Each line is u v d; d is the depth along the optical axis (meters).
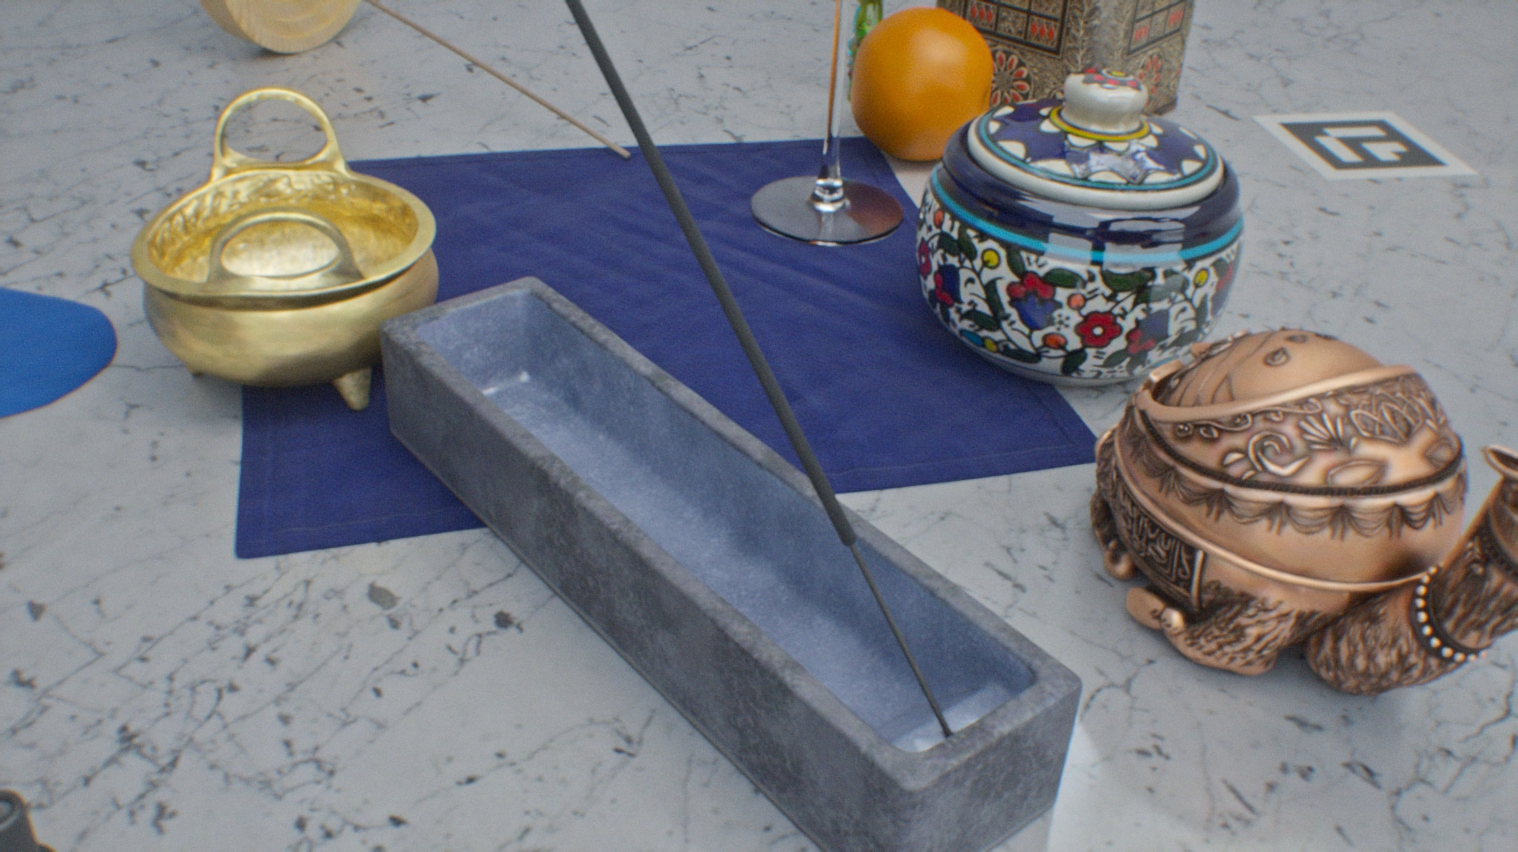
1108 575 0.456
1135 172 0.505
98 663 0.404
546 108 0.753
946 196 0.529
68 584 0.431
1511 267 0.649
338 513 0.463
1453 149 0.761
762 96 0.780
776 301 0.591
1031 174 0.506
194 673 0.403
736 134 0.735
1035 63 0.730
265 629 0.419
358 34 0.832
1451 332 0.597
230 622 0.420
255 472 0.479
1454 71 0.863
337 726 0.389
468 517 0.464
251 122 0.721
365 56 0.803
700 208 0.660
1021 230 0.504
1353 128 0.779
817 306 0.589
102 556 0.442
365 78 0.776
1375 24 0.931
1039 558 0.462
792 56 0.833
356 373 0.500
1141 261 0.499
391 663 0.409
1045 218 0.499
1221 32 0.904
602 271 0.606
